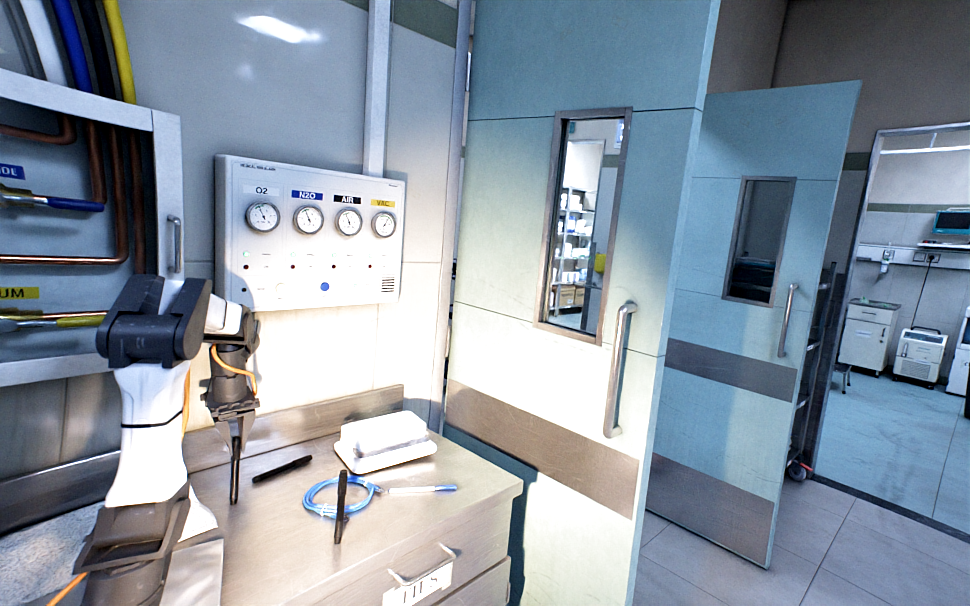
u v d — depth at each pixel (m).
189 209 1.070
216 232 1.099
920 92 2.950
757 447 2.391
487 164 1.502
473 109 1.527
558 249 7.788
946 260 6.092
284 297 1.179
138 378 0.736
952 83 2.884
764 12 3.087
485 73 1.488
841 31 3.158
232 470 1.036
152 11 0.996
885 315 6.067
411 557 1.025
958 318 6.098
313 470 1.195
